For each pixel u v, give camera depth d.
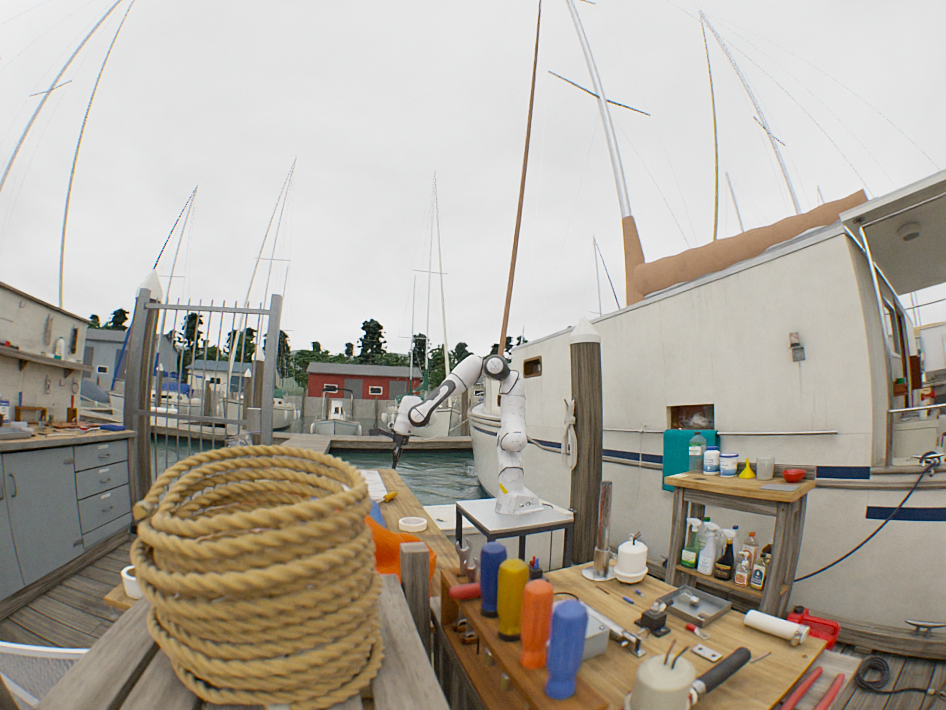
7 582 0.481
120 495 1.793
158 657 0.203
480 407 10.291
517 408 1.573
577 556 2.448
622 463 2.944
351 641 0.258
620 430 2.960
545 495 4.149
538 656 0.269
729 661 0.244
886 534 0.809
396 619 0.407
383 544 0.721
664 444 2.438
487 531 1.292
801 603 1.152
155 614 0.223
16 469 0.797
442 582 0.505
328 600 0.256
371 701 0.802
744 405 1.890
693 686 0.225
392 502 1.604
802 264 1.507
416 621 0.513
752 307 1.870
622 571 0.581
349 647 0.250
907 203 0.851
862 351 1.144
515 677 0.252
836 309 1.303
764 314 1.782
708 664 0.289
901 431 1.243
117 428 1.915
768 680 0.210
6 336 1.075
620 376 3.117
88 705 0.082
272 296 2.707
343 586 0.268
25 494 0.827
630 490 2.817
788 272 1.605
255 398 7.145
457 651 0.416
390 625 0.390
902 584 0.598
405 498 1.693
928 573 0.471
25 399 1.263
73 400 1.718
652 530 2.489
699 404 2.307
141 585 0.199
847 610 0.851
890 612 0.588
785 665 0.220
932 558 0.484
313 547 0.259
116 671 0.148
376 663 0.291
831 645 0.616
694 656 0.316
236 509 0.401
